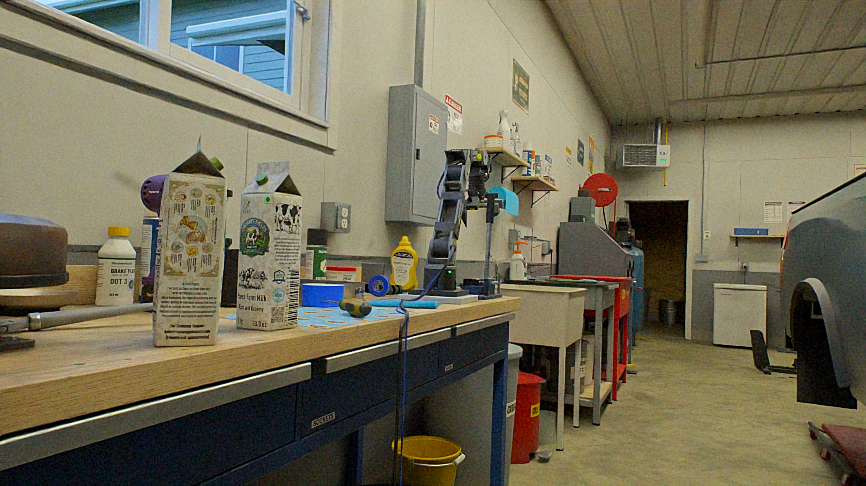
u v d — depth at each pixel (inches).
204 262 28.09
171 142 54.45
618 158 328.96
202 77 56.47
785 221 311.94
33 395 19.77
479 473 95.95
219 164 29.53
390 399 45.91
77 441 21.05
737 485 108.46
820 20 196.63
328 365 35.40
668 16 196.11
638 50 227.21
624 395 178.47
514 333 127.93
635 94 284.75
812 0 183.98
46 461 21.42
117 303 45.26
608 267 205.65
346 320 41.16
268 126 65.95
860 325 78.38
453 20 117.21
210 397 26.71
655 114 320.53
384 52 91.35
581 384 150.04
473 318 59.80
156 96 52.88
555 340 124.20
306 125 72.37
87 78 46.99
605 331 225.99
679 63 240.20
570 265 211.14
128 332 31.90
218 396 27.16
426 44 105.64
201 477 28.13
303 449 35.51
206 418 28.29
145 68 51.17
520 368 137.05
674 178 335.06
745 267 315.28
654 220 439.90
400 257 77.99
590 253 208.41
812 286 101.23
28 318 31.13
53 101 44.60
